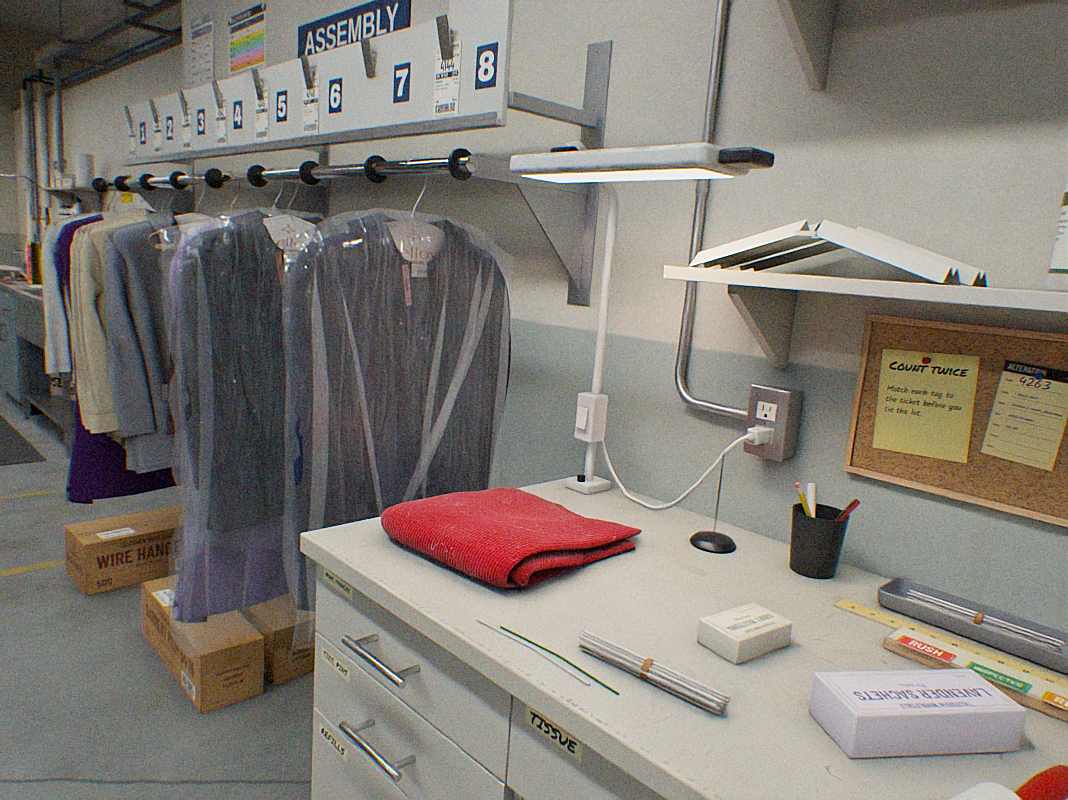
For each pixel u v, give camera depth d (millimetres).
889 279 1134
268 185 2181
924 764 710
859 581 1133
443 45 1446
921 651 892
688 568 1134
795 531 1139
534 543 1032
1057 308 802
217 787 1910
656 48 1402
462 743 930
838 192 1179
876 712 707
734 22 1285
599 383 1451
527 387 1721
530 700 802
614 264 1512
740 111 1289
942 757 723
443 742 959
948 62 1056
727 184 1317
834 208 1186
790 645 920
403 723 1024
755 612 932
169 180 2255
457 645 888
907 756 721
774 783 668
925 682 767
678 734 727
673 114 1386
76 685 2290
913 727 713
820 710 758
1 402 5753
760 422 1250
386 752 1062
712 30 1316
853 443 1180
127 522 3057
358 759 1121
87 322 2248
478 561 1010
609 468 1494
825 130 1187
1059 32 963
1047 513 1002
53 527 3464
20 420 5275
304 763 2020
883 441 1147
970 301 861
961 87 1047
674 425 1436
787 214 1242
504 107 1361
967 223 1054
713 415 1372
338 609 1132
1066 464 983
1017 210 1010
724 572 1129
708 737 726
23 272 6226
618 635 913
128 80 5000
